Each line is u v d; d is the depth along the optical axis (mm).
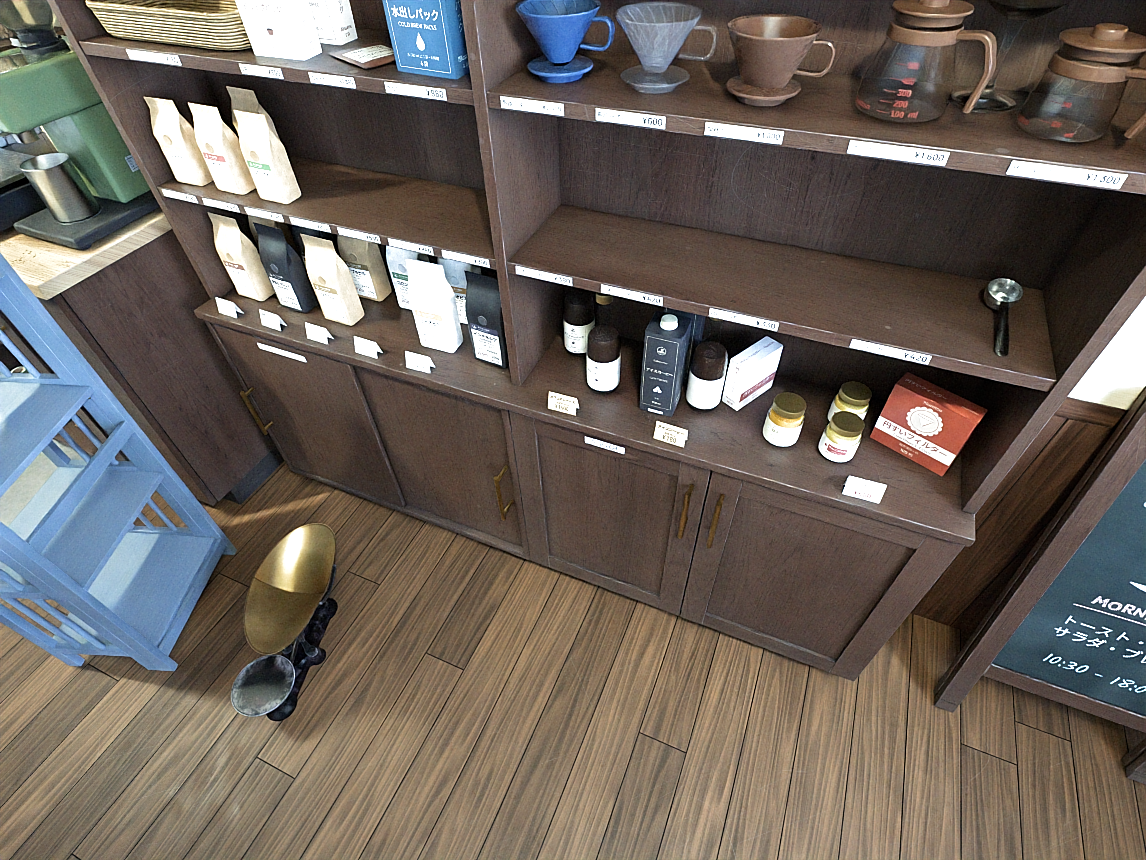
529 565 1817
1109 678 1281
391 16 903
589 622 1687
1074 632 1260
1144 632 1201
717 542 1321
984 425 1060
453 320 1343
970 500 1026
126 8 1064
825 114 785
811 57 893
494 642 1655
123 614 1625
